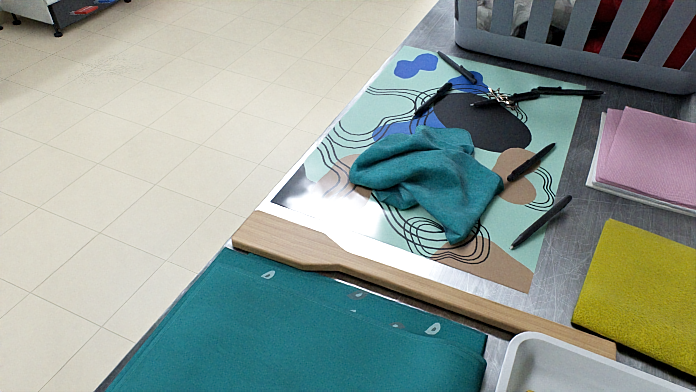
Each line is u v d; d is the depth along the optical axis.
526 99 0.992
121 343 1.617
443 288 0.648
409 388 0.553
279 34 3.165
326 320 0.618
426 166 0.777
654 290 0.660
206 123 2.475
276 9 3.424
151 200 2.083
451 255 0.707
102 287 1.770
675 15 0.913
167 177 2.187
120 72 2.797
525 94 0.985
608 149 0.856
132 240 1.926
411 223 0.749
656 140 0.878
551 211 0.750
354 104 0.973
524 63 1.100
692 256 0.701
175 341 0.592
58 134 2.386
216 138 2.391
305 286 0.657
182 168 2.231
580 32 1.002
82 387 1.513
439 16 1.262
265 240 0.699
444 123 0.934
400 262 0.696
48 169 2.208
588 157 0.871
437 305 0.642
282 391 0.553
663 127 0.899
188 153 2.307
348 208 0.769
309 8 3.447
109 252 1.882
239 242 0.696
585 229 0.749
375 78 1.045
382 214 0.761
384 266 0.672
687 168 0.829
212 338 0.595
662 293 0.656
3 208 2.034
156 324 0.620
